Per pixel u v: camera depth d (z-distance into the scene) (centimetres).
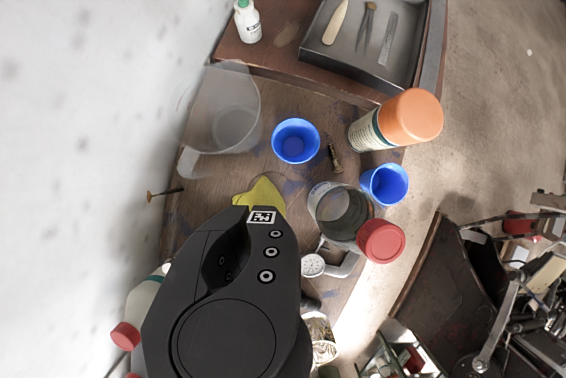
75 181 16.8
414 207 136.8
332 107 37.4
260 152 37.9
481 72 127.2
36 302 11.3
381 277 141.8
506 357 46.3
